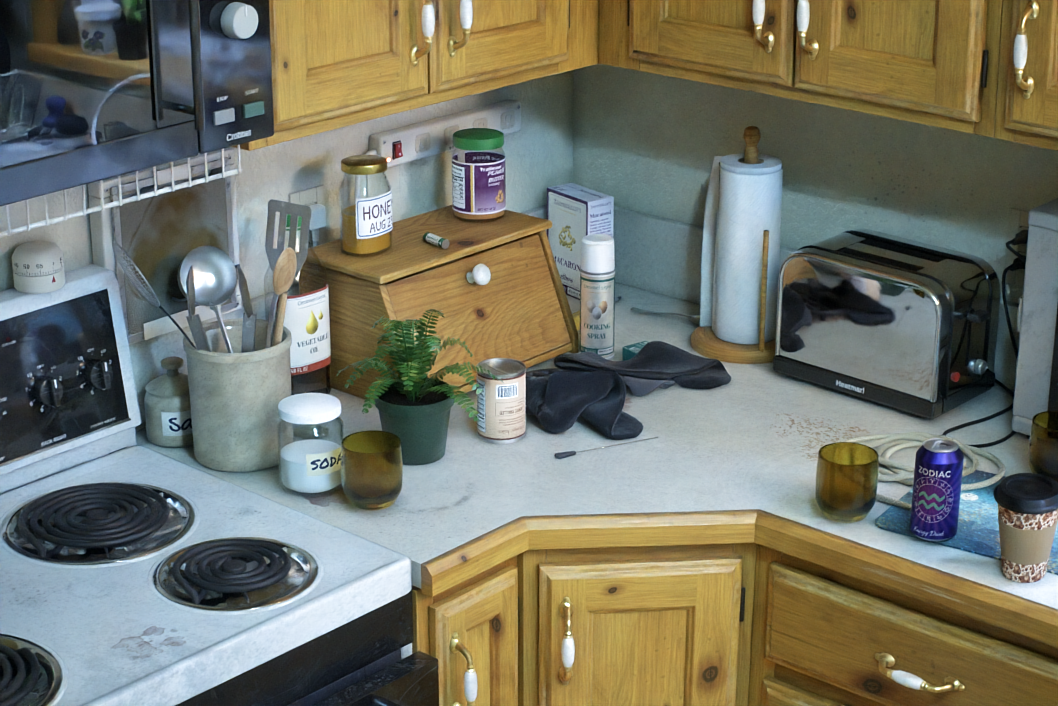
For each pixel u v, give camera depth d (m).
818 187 3.072
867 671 2.452
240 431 2.615
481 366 2.675
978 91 2.471
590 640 2.563
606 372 2.776
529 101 3.284
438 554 2.406
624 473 2.632
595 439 2.742
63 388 2.591
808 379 2.918
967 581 2.322
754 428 2.774
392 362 2.635
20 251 2.544
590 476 2.623
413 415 2.617
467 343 2.902
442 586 2.394
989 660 2.319
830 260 2.835
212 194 2.764
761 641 2.587
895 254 2.859
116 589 2.308
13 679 2.140
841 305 2.842
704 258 3.095
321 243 2.995
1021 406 2.712
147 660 2.147
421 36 2.583
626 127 3.305
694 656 2.578
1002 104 2.466
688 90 3.195
